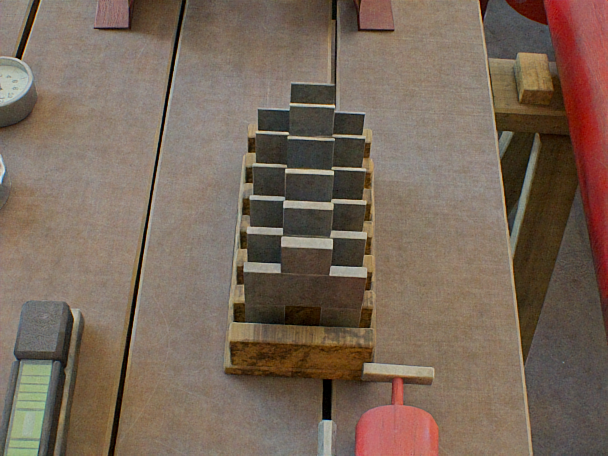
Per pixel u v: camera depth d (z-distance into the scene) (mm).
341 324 634
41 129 790
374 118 808
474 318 690
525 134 1181
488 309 695
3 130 788
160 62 842
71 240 722
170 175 763
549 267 1163
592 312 1705
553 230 1122
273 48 856
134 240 724
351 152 666
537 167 1060
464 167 778
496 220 745
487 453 627
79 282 699
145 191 753
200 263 712
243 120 801
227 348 652
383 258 720
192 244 722
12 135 785
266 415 639
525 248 1143
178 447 623
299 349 620
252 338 615
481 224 743
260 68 839
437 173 773
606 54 916
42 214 736
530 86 1000
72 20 873
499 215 749
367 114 810
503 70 1049
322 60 848
